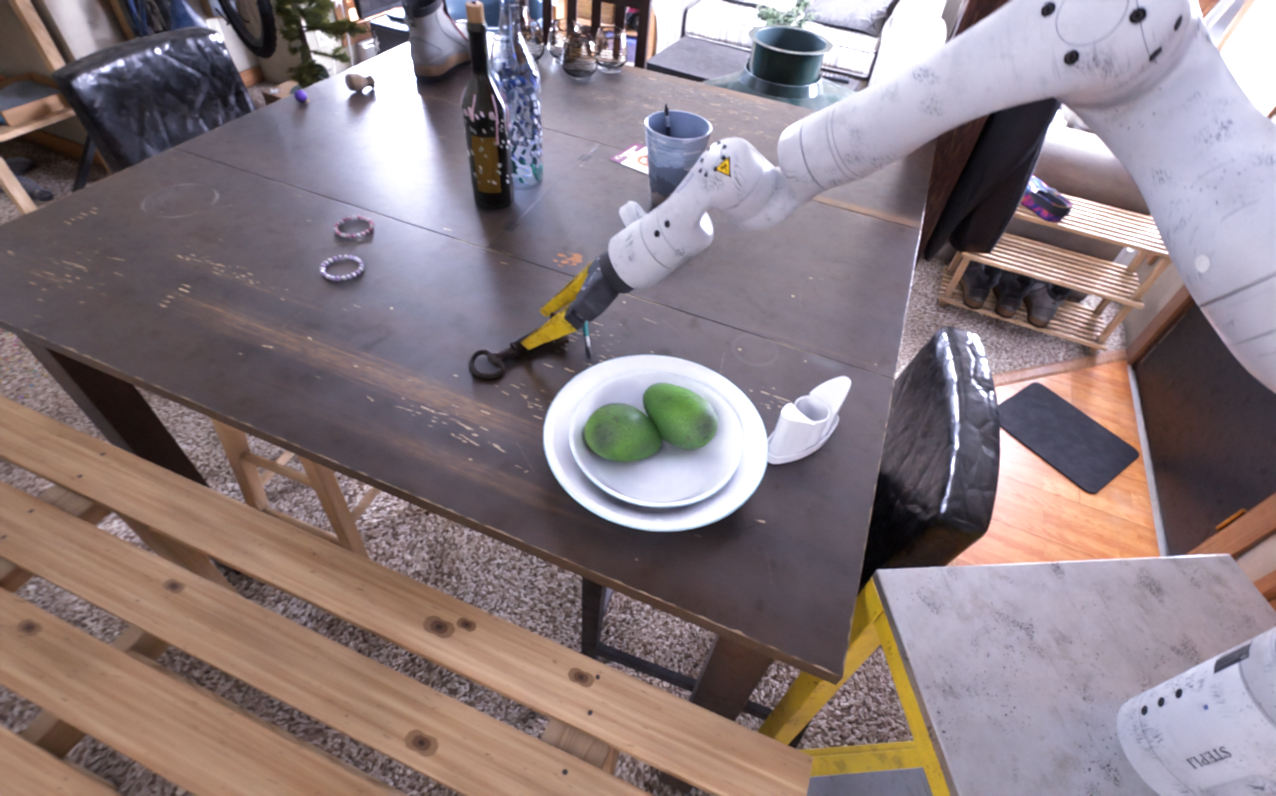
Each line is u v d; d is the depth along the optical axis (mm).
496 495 713
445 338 884
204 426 1854
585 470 672
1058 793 518
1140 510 1930
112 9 2757
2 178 2314
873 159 536
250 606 890
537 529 688
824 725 1427
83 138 2691
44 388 1901
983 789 516
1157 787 523
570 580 1617
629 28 4137
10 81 2477
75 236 972
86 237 973
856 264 1102
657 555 678
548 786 770
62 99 2435
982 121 1445
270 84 3491
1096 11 393
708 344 922
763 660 756
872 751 1208
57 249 947
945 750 534
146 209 1037
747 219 652
